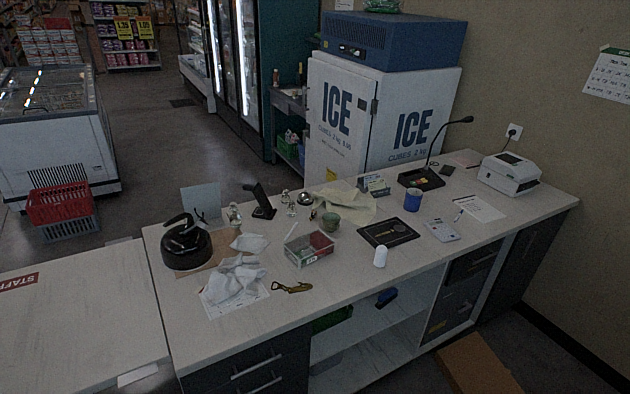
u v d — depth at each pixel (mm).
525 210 1699
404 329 1902
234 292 1157
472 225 1573
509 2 1907
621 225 1702
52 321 1054
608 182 1706
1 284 1168
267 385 1165
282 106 3349
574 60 1708
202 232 1279
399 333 1955
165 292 1168
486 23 2047
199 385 1052
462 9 2158
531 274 2109
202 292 1171
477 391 1746
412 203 1609
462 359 1878
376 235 1457
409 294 1741
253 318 1094
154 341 1011
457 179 1945
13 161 2753
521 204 1745
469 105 2277
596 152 1720
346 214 1603
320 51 2495
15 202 2903
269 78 3549
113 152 3682
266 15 3228
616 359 1868
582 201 1828
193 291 1177
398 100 2078
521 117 2001
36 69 3991
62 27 6662
